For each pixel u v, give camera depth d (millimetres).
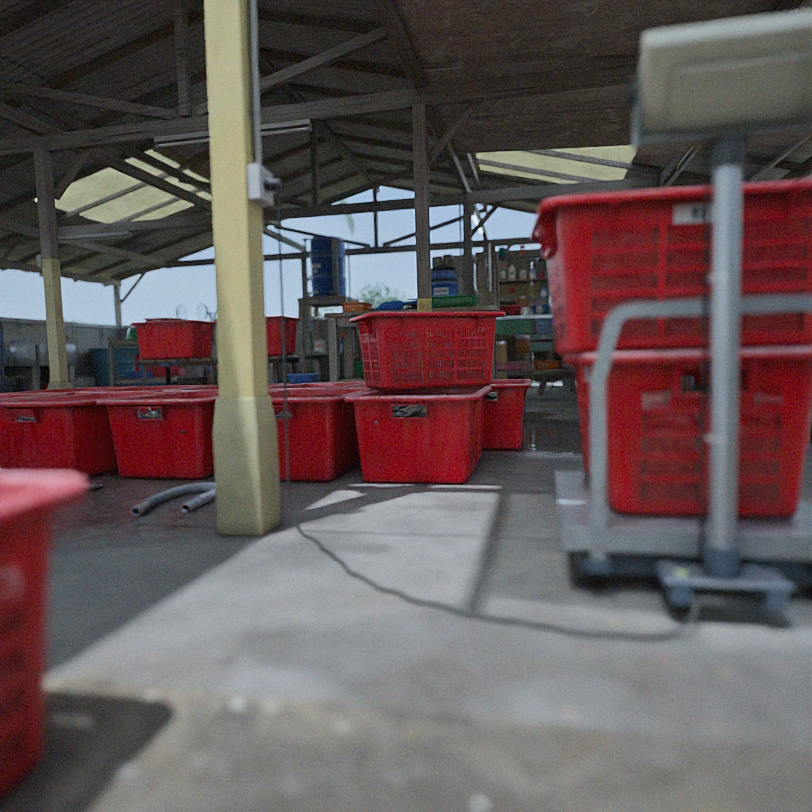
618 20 3488
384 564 1356
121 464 2473
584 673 869
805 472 2236
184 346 5168
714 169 974
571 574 1263
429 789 644
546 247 1525
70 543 1586
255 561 1401
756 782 641
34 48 4955
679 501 1182
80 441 2473
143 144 6881
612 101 4597
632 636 969
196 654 958
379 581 1253
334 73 5964
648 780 648
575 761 682
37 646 674
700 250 1248
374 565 1351
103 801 639
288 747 720
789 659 893
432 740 726
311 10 4811
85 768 693
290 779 665
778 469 1144
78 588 1260
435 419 2158
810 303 1012
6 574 671
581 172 7267
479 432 2559
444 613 1087
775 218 1219
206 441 2411
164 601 1178
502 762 683
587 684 840
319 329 10235
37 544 665
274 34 5369
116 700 832
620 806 612
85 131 4744
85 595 1220
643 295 1283
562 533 1203
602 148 6351
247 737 742
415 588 1209
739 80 919
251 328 1575
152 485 2328
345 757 699
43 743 741
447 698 815
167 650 974
